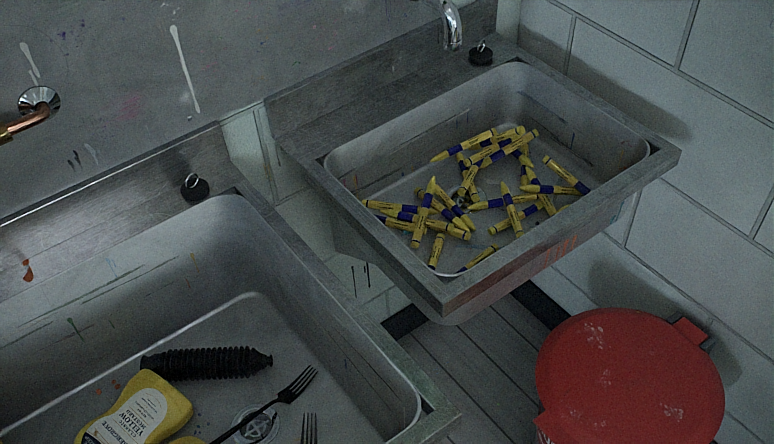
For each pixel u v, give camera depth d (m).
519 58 1.217
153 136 0.984
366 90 1.162
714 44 1.004
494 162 1.235
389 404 0.914
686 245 1.238
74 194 0.951
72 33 0.834
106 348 1.072
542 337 1.727
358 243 1.111
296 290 1.021
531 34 1.298
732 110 1.032
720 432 1.411
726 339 1.270
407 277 0.942
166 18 0.893
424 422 0.790
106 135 0.940
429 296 0.913
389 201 1.185
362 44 1.113
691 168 1.146
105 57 0.876
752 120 1.013
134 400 1.000
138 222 1.003
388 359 0.844
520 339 1.726
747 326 1.214
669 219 1.241
